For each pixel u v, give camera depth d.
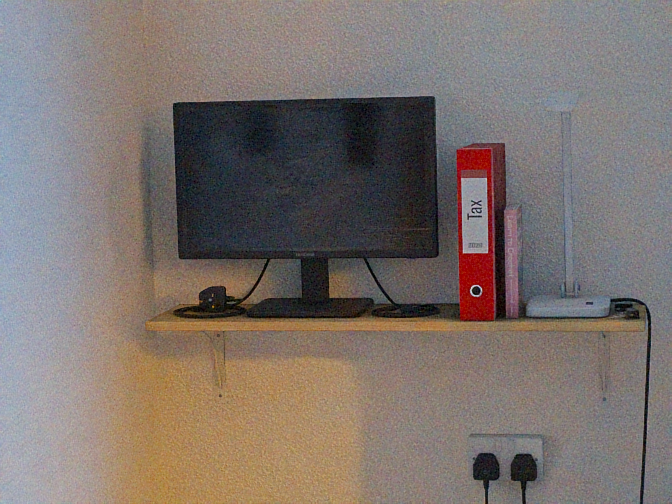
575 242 3.218
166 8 3.314
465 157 3.011
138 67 3.290
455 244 3.261
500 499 3.303
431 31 3.222
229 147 3.186
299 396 3.355
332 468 3.359
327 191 3.161
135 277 3.262
